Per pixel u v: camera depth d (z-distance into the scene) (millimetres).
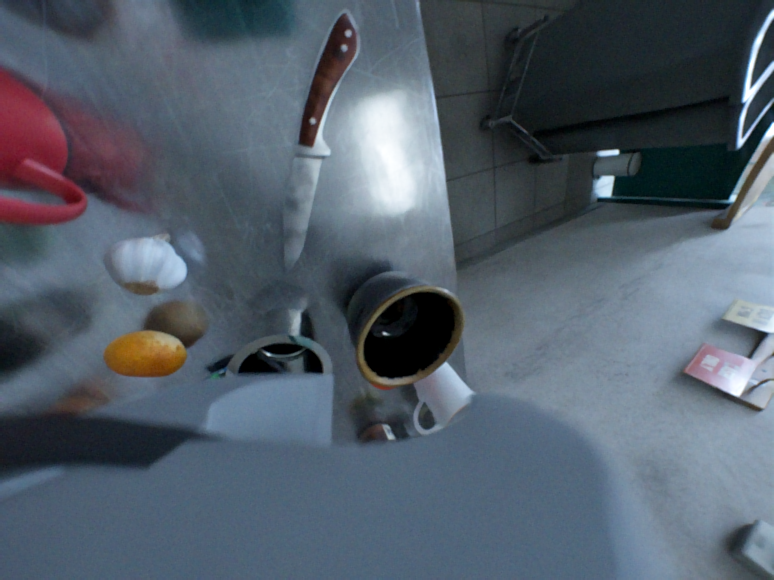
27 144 93
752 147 974
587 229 1369
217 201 165
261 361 218
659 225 1170
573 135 922
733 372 418
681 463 350
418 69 183
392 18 158
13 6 91
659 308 681
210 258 178
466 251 1395
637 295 763
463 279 1215
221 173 159
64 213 96
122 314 163
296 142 164
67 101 105
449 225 266
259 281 203
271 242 194
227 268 187
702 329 563
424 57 181
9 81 91
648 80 518
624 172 1431
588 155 1524
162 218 153
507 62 1003
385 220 230
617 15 553
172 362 161
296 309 229
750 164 1744
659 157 1325
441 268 287
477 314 928
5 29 92
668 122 629
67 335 148
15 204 77
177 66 121
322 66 143
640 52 506
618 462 389
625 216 1399
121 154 127
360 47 160
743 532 266
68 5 95
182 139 139
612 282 866
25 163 95
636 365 547
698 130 599
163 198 148
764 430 348
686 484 325
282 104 157
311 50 148
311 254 213
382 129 193
